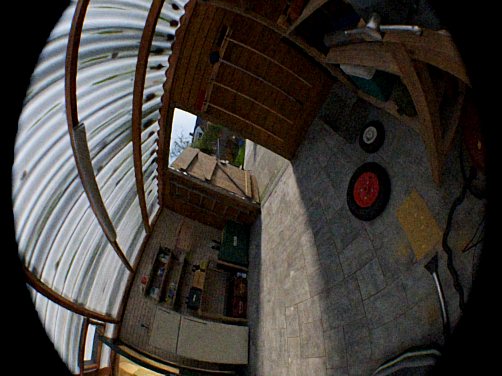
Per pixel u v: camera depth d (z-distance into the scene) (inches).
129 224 68.47
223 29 46.78
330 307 32.51
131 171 61.10
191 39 50.35
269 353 45.08
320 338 29.62
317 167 62.21
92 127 25.03
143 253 85.69
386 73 21.56
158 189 105.97
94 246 34.80
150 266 83.04
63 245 15.24
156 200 110.78
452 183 7.80
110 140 36.47
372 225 29.66
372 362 11.55
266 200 110.35
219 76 62.97
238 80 64.42
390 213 24.98
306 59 56.03
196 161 122.72
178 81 62.76
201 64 58.75
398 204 23.11
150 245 92.79
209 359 46.86
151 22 25.30
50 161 9.69
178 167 103.22
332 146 55.11
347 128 40.16
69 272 16.67
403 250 18.56
